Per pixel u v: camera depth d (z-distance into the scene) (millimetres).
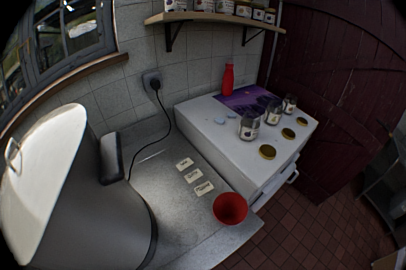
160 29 431
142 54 459
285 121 636
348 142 690
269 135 558
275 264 791
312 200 1137
